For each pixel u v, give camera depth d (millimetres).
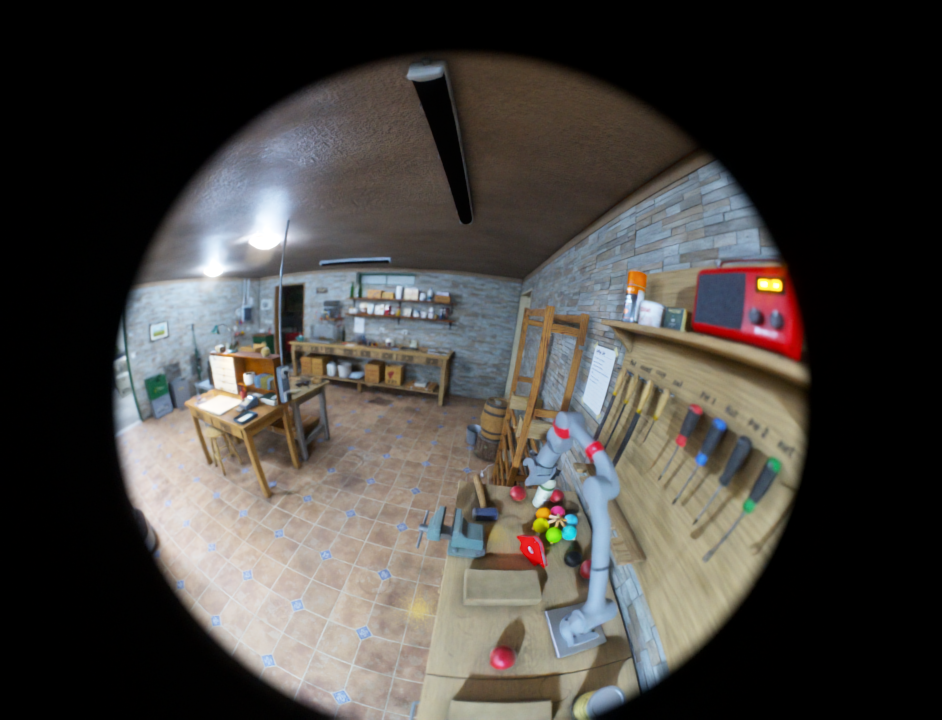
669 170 362
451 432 3247
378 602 1055
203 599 518
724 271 227
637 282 558
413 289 3861
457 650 373
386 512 1796
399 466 2410
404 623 955
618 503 648
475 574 569
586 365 1169
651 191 500
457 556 672
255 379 1634
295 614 794
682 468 411
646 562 423
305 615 816
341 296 4125
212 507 1204
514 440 2879
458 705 208
